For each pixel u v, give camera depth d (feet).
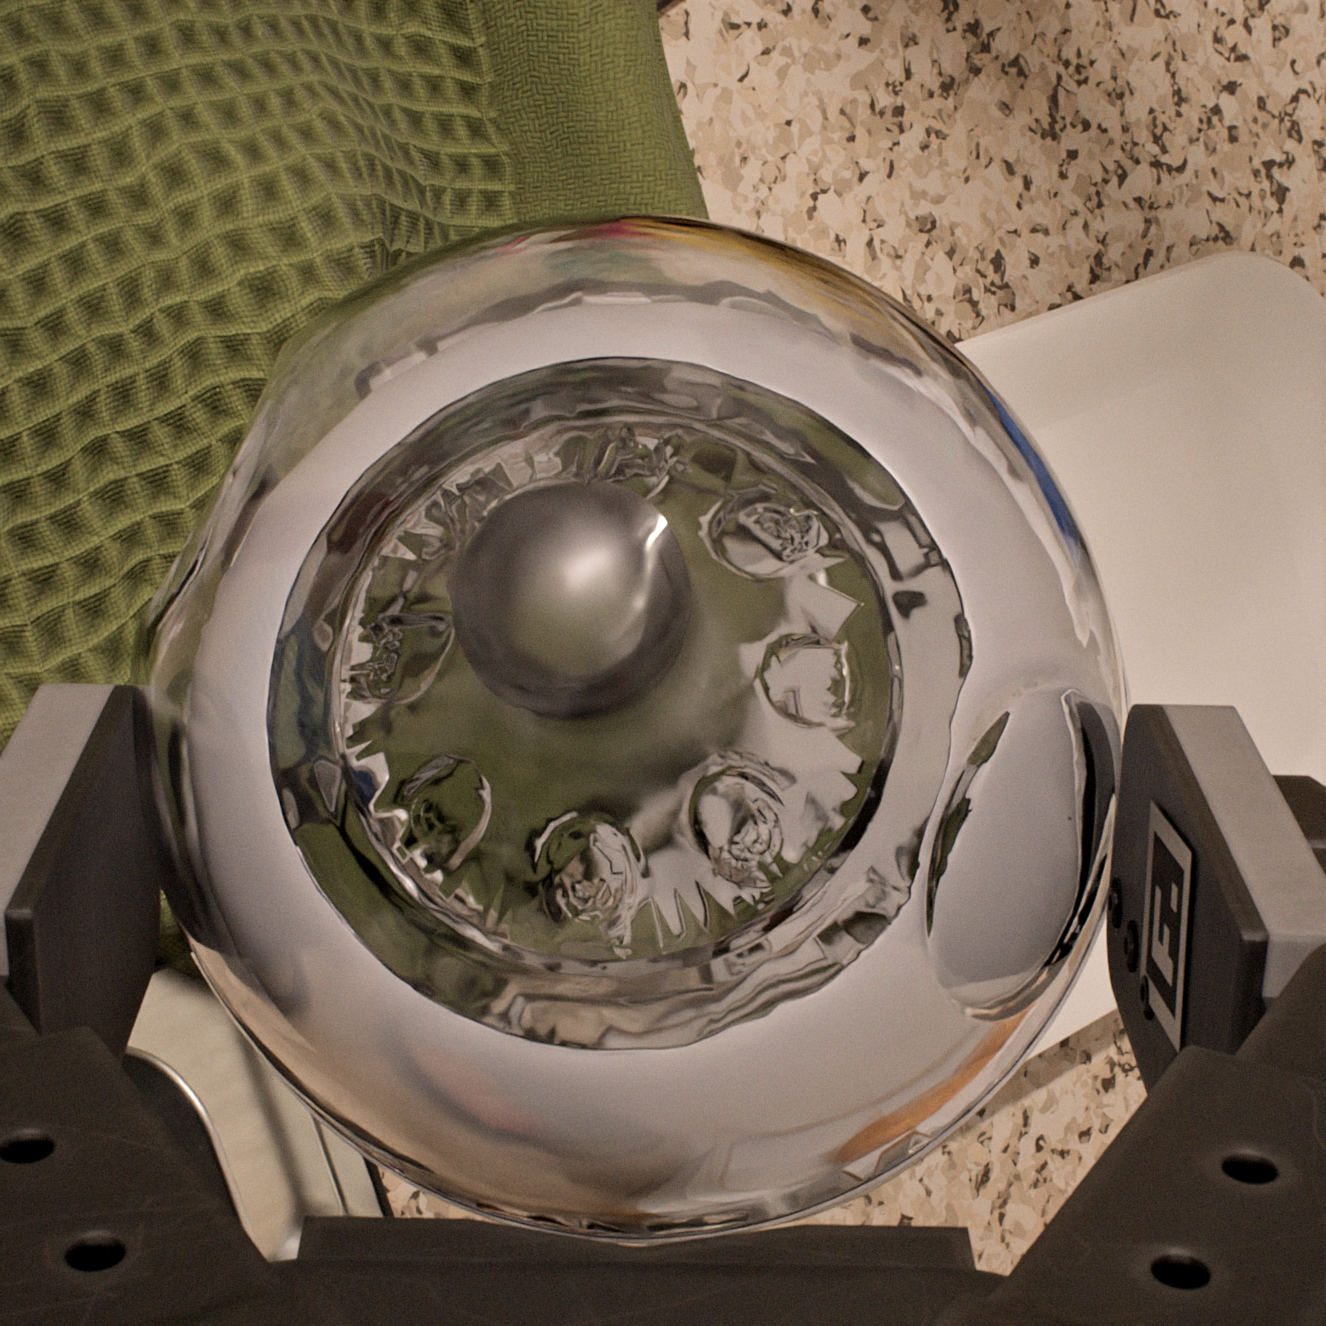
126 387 1.107
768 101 1.437
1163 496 1.587
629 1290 0.383
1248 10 1.671
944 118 1.515
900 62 1.495
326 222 1.155
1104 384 1.555
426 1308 0.378
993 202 1.537
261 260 1.134
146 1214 0.364
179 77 1.139
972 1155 1.515
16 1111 0.387
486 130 1.293
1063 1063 1.560
